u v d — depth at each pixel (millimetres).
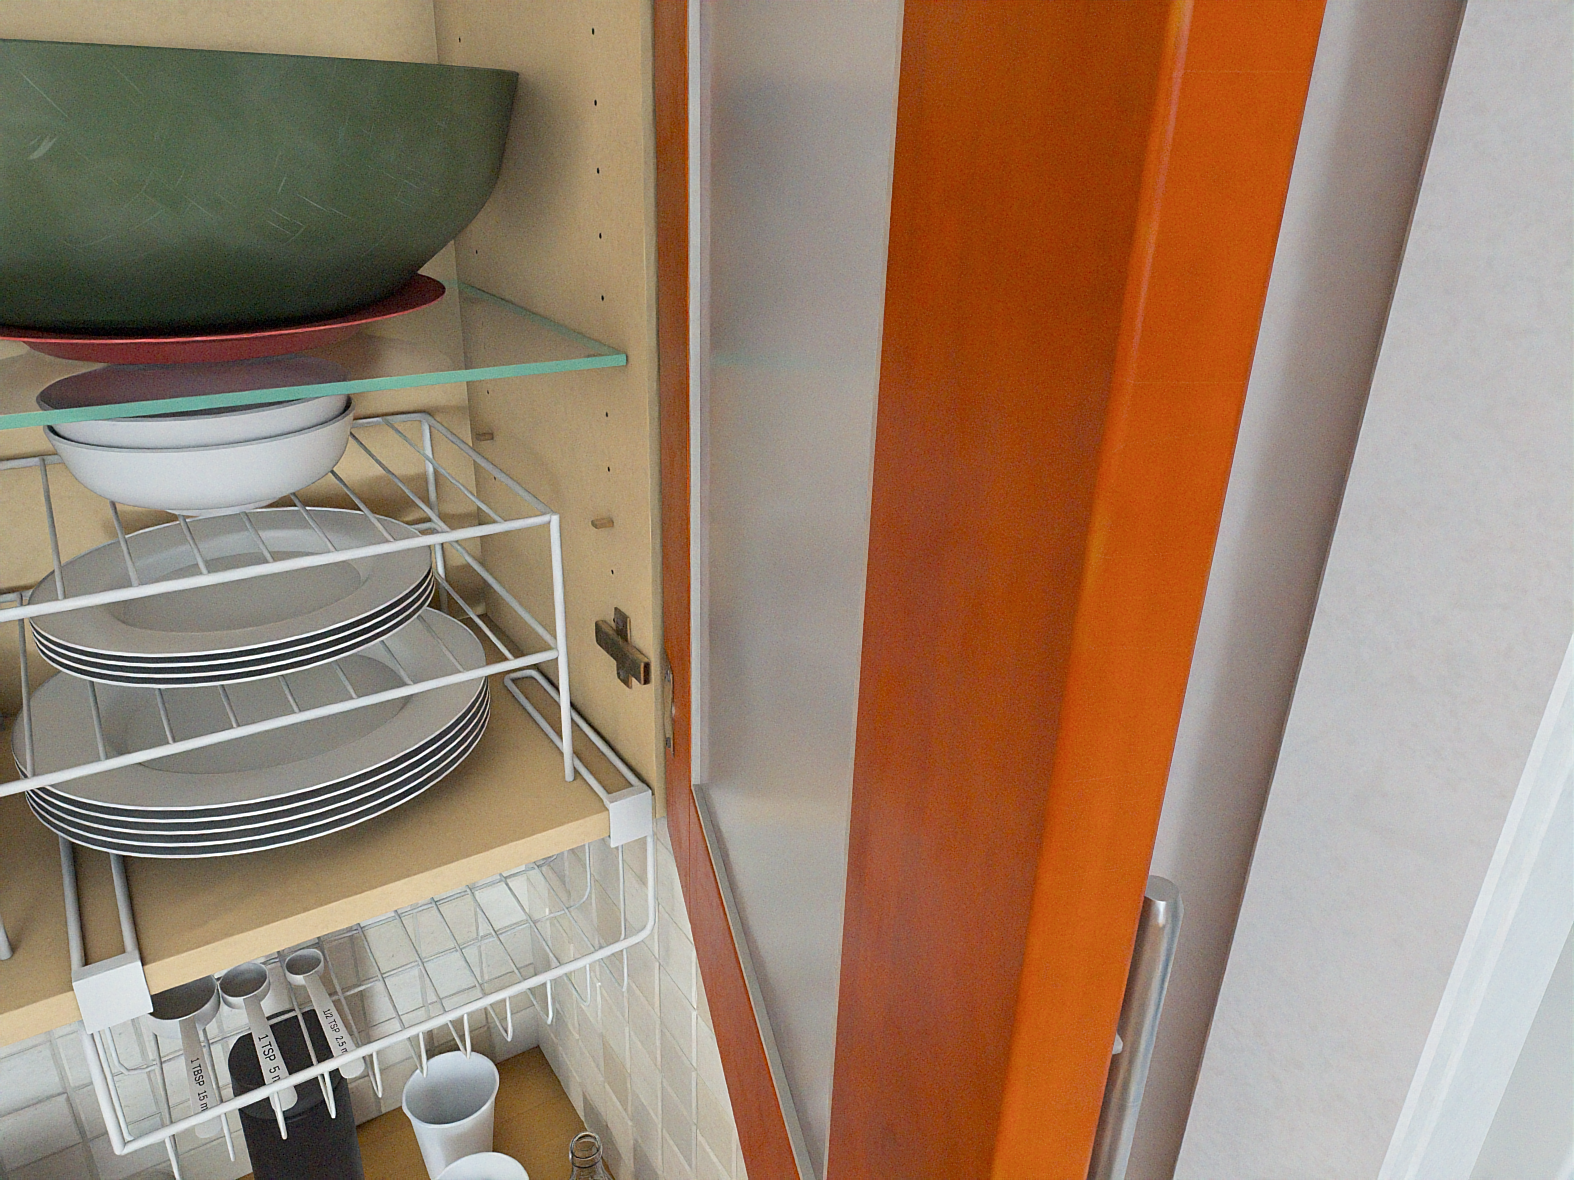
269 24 664
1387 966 287
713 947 498
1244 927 323
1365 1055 298
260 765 618
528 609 795
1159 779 157
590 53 541
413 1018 994
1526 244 227
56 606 481
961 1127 199
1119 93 126
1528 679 244
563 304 631
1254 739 325
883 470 217
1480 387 240
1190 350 130
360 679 712
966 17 165
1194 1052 370
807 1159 350
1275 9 117
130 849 566
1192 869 355
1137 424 133
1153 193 122
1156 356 130
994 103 157
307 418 563
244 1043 775
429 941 974
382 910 584
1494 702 251
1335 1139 311
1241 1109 338
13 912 551
